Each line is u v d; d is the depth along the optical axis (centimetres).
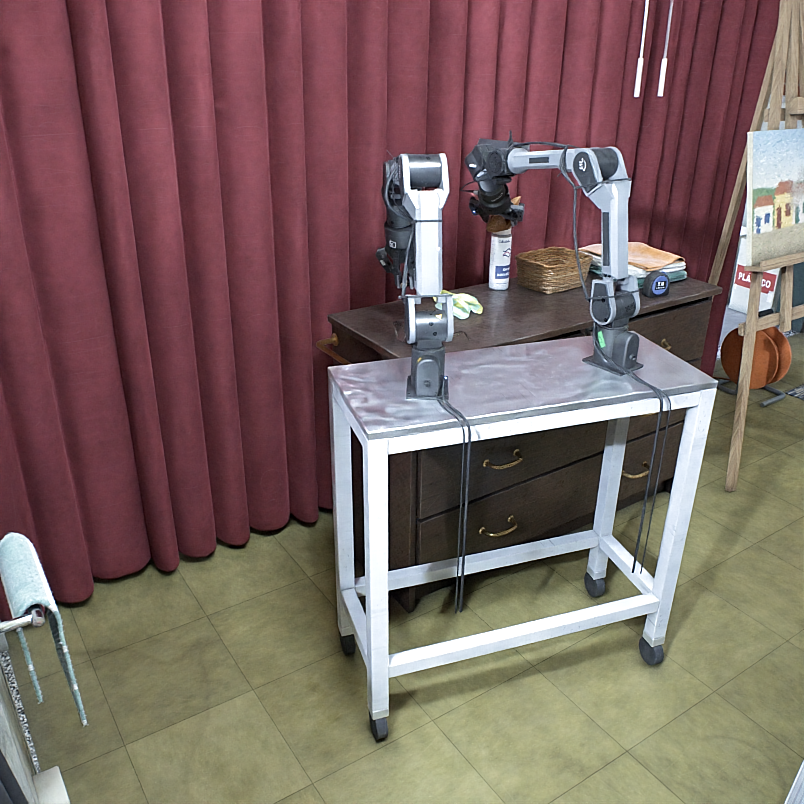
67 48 154.6
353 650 184.7
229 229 189.2
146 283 182.1
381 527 140.4
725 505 248.0
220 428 205.0
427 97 207.7
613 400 145.3
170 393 193.6
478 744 163.3
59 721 167.2
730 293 435.9
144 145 166.3
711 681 179.4
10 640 189.7
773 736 164.6
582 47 222.0
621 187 146.3
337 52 182.7
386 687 158.2
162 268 178.9
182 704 172.4
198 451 203.3
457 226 223.0
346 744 163.1
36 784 101.8
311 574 215.3
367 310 200.5
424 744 163.3
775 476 264.6
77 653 186.2
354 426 141.1
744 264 416.4
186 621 197.3
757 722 168.2
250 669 182.5
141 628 194.7
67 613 199.2
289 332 206.6
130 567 208.7
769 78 238.5
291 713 170.6
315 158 192.2
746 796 151.1
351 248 212.0
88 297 174.4
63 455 183.5
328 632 194.3
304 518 232.4
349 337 192.4
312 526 236.4
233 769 157.0
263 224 189.7
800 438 290.1
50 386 176.0
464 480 191.4
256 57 172.9
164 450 204.0
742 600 205.7
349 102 194.9
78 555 194.1
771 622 197.7
